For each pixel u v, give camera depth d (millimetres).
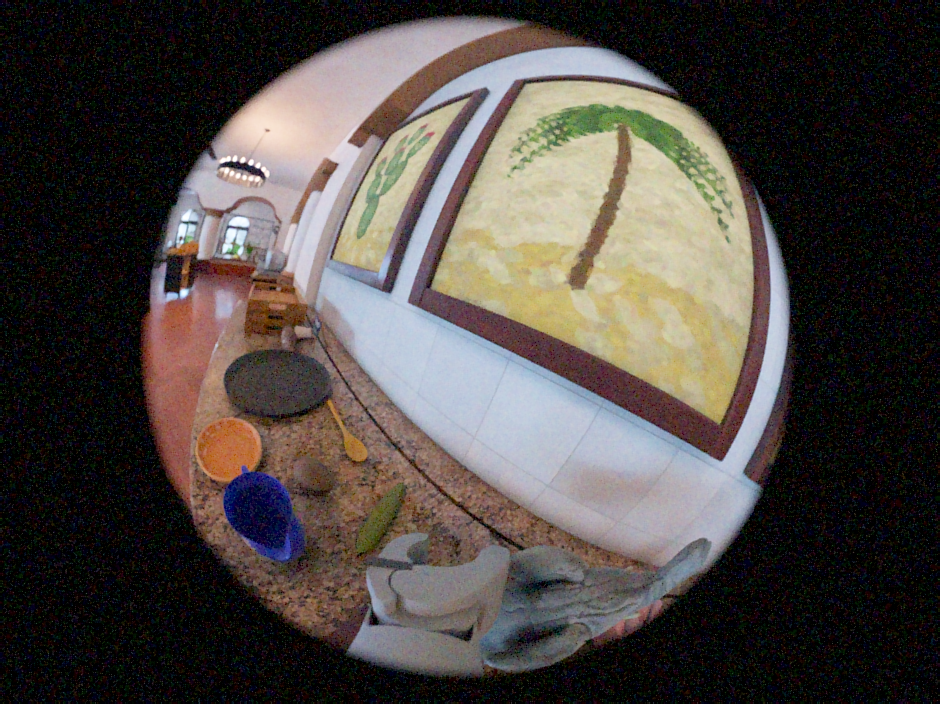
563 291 319
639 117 140
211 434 137
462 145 474
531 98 298
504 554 107
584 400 315
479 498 363
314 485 210
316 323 683
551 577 92
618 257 260
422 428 533
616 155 220
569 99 233
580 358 288
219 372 269
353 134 732
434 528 262
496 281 390
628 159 207
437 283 477
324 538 157
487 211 401
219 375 262
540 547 126
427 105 643
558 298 324
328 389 484
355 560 150
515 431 386
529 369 375
